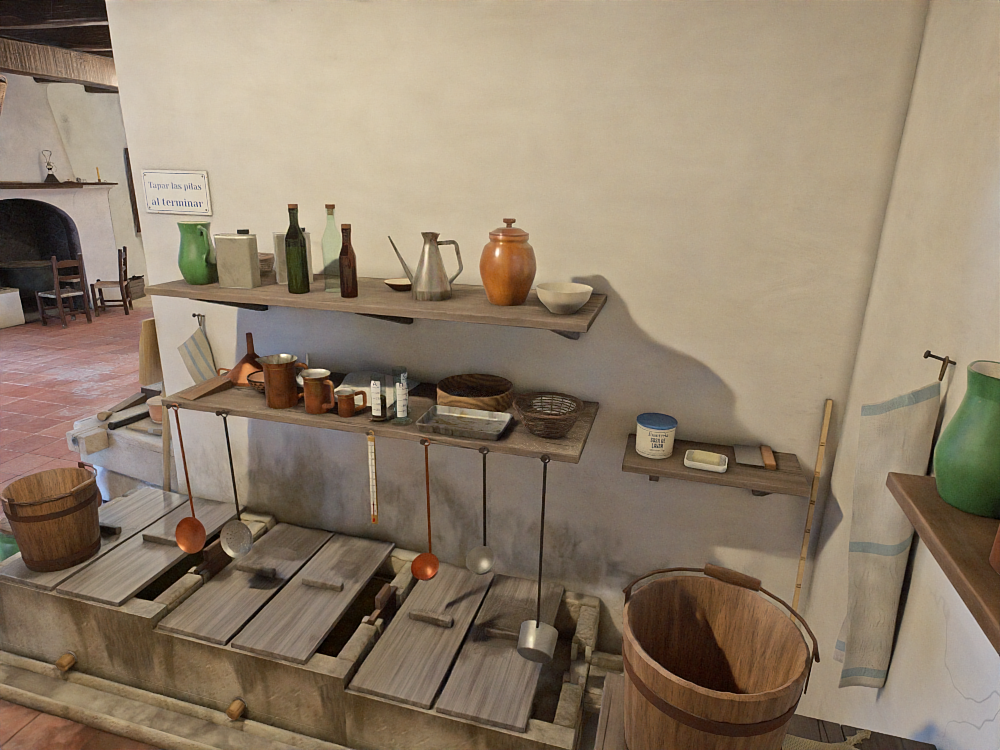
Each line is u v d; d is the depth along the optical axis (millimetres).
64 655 2212
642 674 960
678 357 2043
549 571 2418
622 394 2131
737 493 2123
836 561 1874
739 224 1881
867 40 1667
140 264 9132
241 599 2206
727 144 1828
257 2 2080
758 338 1960
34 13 4169
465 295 1961
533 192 2016
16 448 4096
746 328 1961
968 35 1348
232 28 2129
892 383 1578
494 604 2288
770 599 2203
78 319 7572
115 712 2116
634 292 2021
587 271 2043
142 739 2016
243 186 2293
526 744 1778
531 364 2190
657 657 1160
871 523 1360
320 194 2219
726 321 1971
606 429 2184
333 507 2616
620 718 1193
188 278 2013
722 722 895
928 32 1591
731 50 1757
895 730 1341
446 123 2027
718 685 1161
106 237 8153
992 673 1006
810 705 1981
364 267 2255
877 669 1413
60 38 5012
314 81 2106
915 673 1276
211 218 2370
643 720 987
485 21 1908
